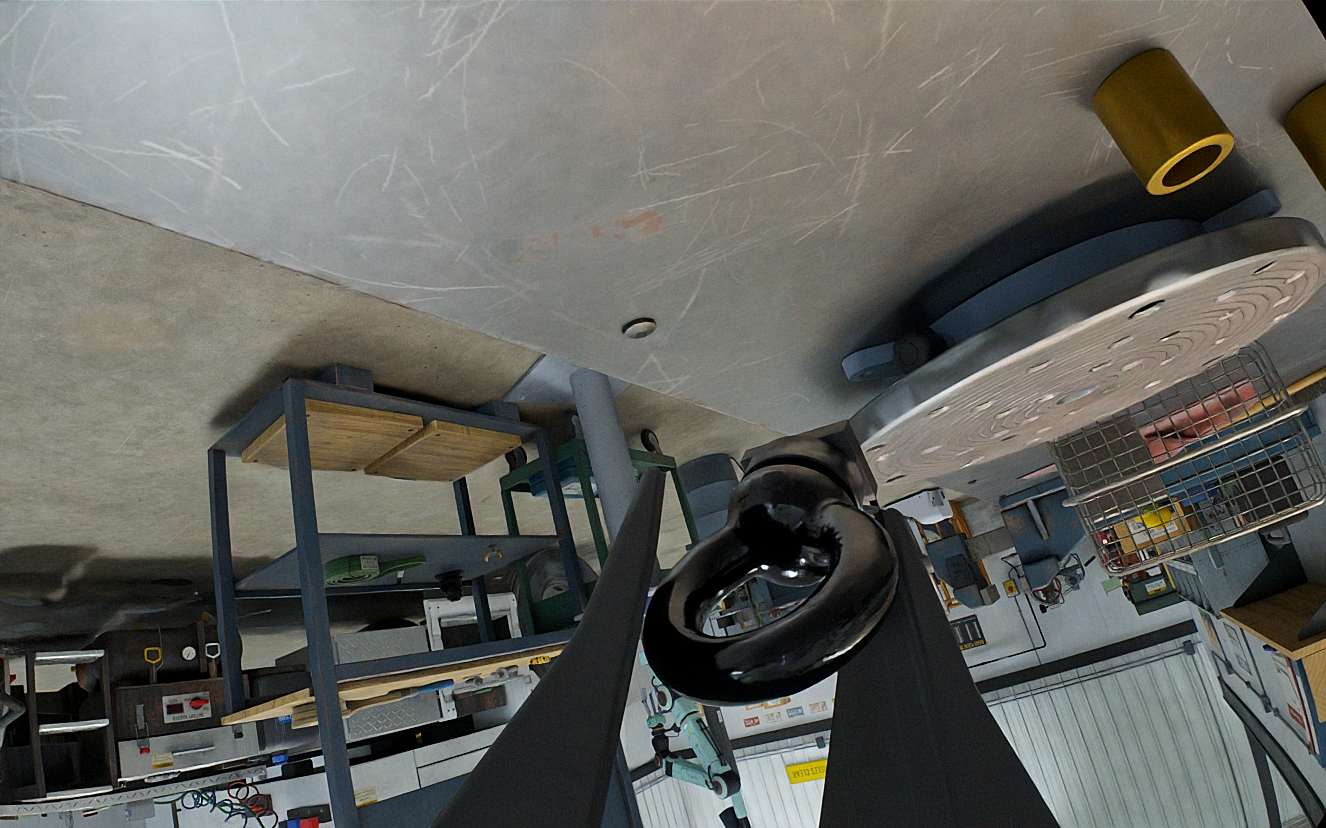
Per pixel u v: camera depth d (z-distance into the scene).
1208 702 7.713
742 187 0.170
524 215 0.157
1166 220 0.253
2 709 2.037
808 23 0.126
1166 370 0.327
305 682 3.097
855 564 0.077
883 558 0.078
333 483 2.646
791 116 0.150
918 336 0.275
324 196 0.134
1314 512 1.626
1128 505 0.695
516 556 2.394
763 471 0.099
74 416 1.683
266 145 0.118
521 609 4.380
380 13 0.101
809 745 10.629
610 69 0.125
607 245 0.177
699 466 3.721
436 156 0.133
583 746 0.063
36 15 0.079
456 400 2.264
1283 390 0.496
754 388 0.309
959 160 0.183
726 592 0.098
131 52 0.092
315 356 1.782
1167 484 1.430
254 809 3.268
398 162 0.132
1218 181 0.234
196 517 2.577
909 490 7.240
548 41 0.116
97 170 0.109
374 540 1.734
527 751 0.062
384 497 2.958
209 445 2.065
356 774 3.166
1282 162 0.230
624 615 0.074
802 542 0.093
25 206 1.042
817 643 0.071
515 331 0.205
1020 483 1.054
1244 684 3.879
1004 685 9.160
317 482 2.591
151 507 2.367
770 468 0.098
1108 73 0.160
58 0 0.079
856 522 0.085
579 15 0.112
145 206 0.121
